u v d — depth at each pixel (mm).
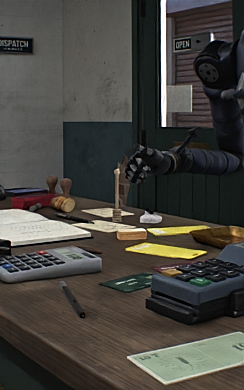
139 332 592
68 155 4235
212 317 630
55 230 1080
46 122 4186
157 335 583
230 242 939
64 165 4294
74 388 530
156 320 628
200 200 3158
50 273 795
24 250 969
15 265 809
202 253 932
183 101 3212
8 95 3991
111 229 1145
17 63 3999
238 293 626
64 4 4121
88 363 514
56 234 1047
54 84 4186
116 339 573
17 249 977
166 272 665
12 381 679
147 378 481
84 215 1323
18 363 658
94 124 3923
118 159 3730
